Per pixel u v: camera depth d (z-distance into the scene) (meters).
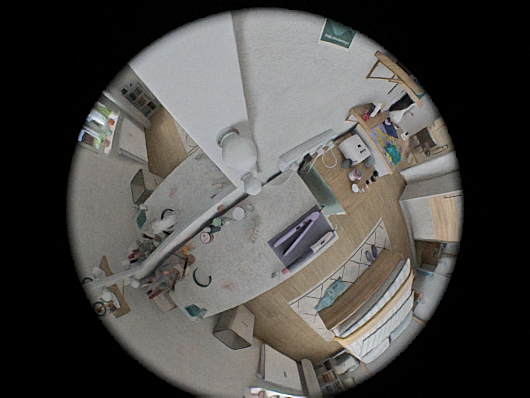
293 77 0.124
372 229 1.333
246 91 0.121
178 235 0.338
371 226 1.339
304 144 0.441
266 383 0.444
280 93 0.153
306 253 0.542
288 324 1.226
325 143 0.477
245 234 0.598
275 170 0.584
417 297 0.745
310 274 1.299
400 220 1.337
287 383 0.470
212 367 0.395
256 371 0.583
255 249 0.591
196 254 0.588
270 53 0.071
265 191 0.615
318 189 0.781
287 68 0.102
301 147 0.439
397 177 1.408
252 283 0.575
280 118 0.227
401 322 0.586
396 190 1.385
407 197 1.179
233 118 0.116
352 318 0.796
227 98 0.085
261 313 1.251
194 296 0.563
